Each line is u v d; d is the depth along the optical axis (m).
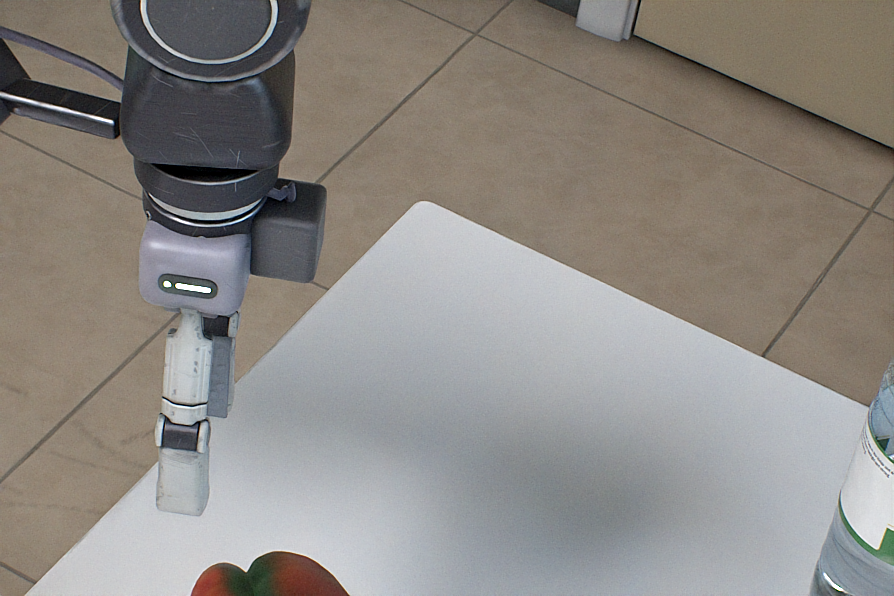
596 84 2.693
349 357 1.211
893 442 1.111
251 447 1.155
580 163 2.586
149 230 0.827
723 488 1.184
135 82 0.782
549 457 1.181
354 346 1.217
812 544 1.166
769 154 2.649
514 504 1.155
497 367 1.222
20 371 2.234
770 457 1.205
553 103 2.656
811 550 1.163
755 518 1.172
